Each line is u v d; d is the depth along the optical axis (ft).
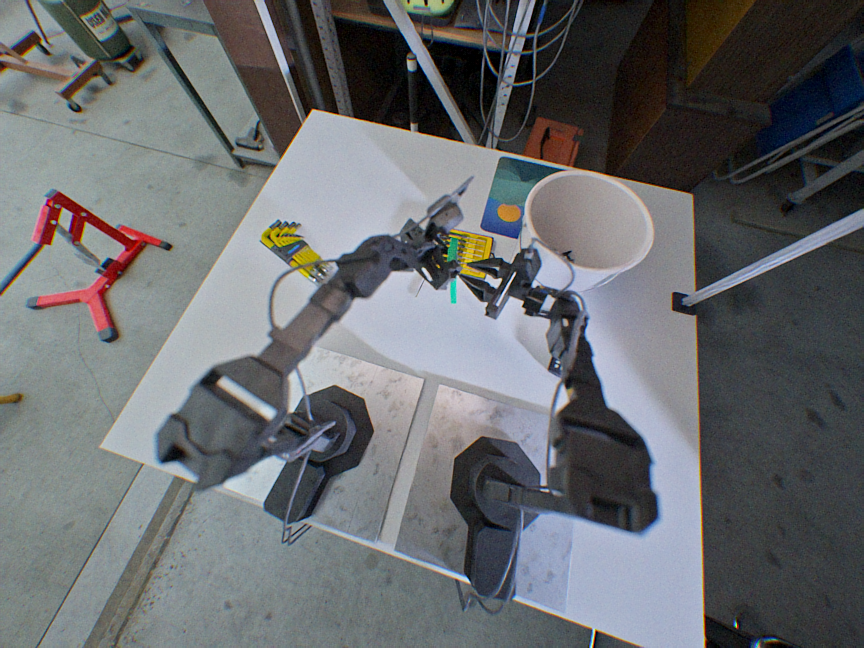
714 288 2.489
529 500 1.434
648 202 3.269
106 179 6.730
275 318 2.759
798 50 4.145
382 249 1.463
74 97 7.679
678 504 2.255
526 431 2.400
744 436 4.912
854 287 5.904
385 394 2.494
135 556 4.278
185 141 7.162
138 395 2.506
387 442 2.364
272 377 1.111
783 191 6.754
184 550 4.310
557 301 1.783
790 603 4.148
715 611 4.112
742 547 4.374
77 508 4.484
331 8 4.140
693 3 5.432
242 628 4.011
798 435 4.924
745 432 4.934
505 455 2.310
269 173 6.828
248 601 4.112
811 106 5.651
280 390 1.094
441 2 3.873
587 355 1.476
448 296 2.851
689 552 2.149
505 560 1.953
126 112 7.498
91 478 4.626
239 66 4.311
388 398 2.483
